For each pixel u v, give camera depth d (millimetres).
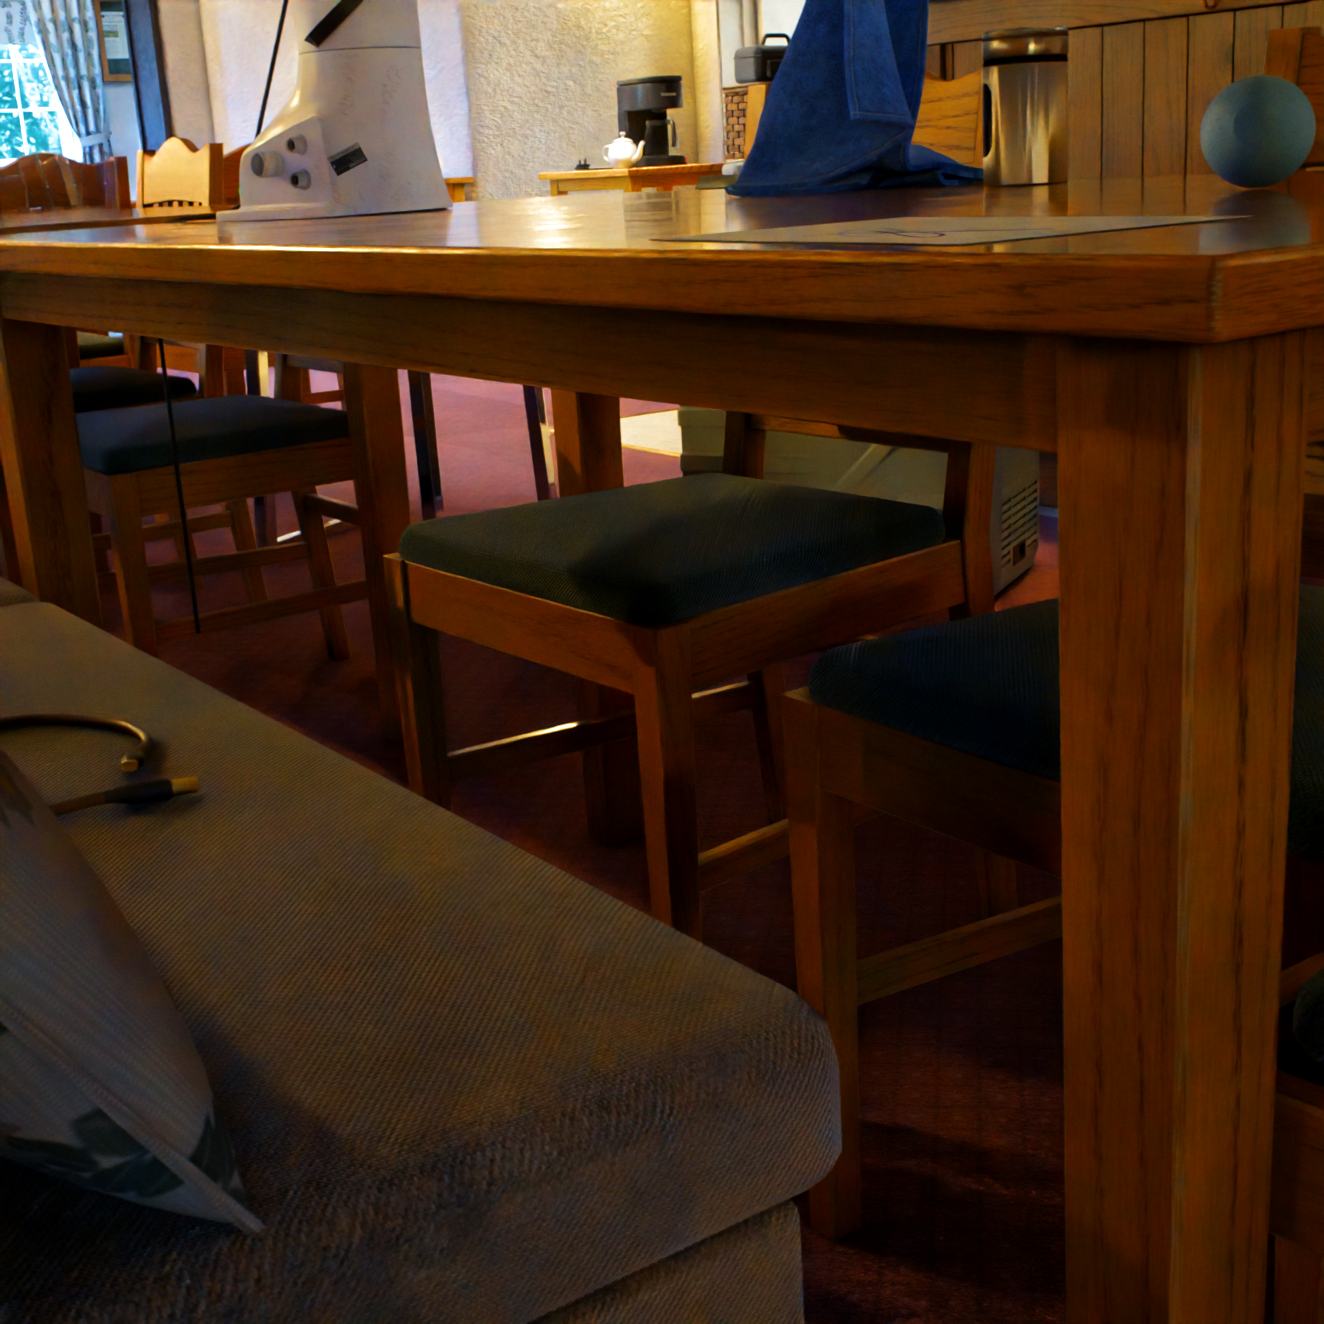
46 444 1634
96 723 1131
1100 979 639
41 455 1633
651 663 1427
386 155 1583
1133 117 3510
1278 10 3208
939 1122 1474
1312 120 955
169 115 9678
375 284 917
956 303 586
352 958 786
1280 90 947
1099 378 582
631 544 1532
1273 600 596
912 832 2097
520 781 2345
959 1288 1259
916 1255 1300
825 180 1438
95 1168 584
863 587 1591
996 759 1076
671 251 709
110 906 618
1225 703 591
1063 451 602
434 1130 658
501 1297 653
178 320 1248
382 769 2423
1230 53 3306
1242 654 592
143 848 918
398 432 2428
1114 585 595
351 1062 704
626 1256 685
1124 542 588
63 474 1648
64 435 1642
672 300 712
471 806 2263
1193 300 510
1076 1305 686
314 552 2916
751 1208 720
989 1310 1234
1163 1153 631
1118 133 3547
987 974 1730
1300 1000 719
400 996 753
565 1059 703
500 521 1674
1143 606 587
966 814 1109
